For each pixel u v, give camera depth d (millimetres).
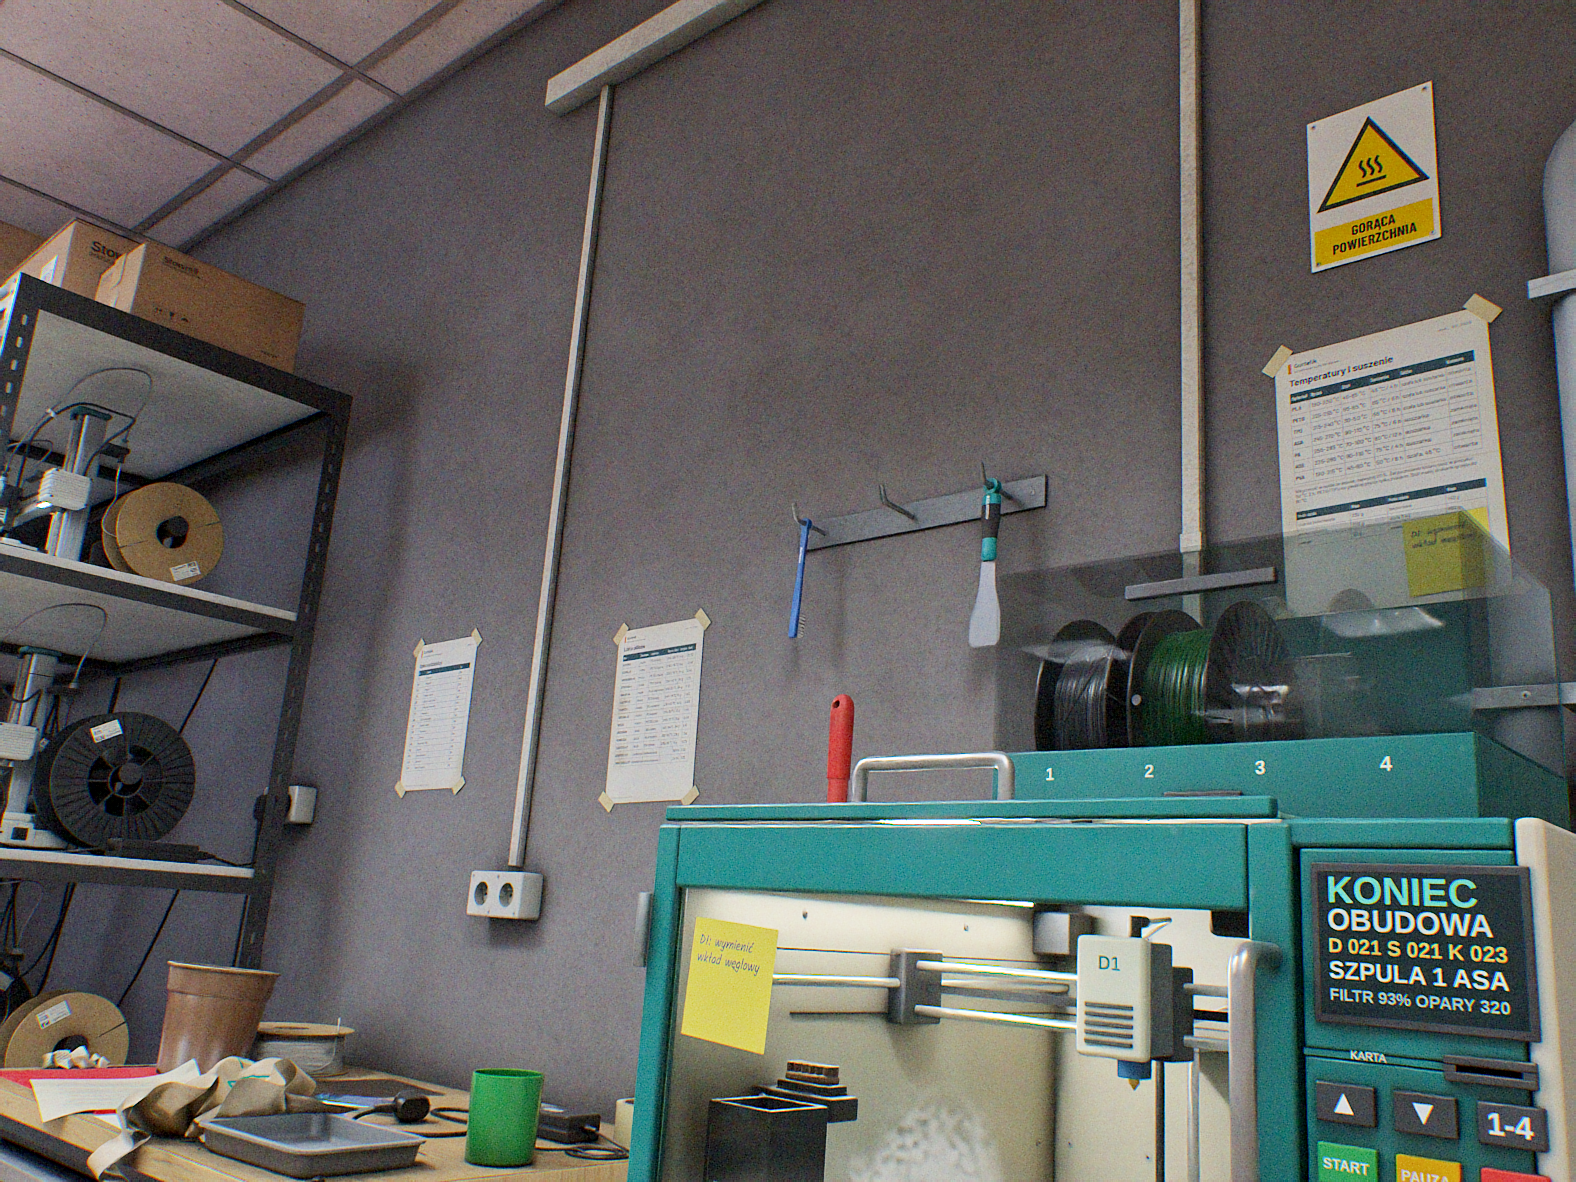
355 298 2948
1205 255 1494
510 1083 1454
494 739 2201
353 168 3118
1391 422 1304
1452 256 1303
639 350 2181
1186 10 1574
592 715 2042
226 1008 1924
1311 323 1388
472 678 2284
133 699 3267
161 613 2430
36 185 3471
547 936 1992
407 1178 1348
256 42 2826
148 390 2555
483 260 2600
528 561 2255
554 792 2061
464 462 2471
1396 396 1307
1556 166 1183
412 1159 1399
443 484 2504
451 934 2156
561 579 2179
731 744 1823
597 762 2008
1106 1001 883
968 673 1581
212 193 3451
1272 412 1394
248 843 2694
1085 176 1636
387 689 2468
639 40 2327
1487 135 1308
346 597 2657
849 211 1913
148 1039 2791
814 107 2022
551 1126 1631
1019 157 1717
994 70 1783
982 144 1766
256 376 2413
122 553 2401
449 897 2183
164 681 3166
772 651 1811
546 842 2046
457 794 2237
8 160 3359
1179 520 1438
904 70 1904
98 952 3061
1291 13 1492
